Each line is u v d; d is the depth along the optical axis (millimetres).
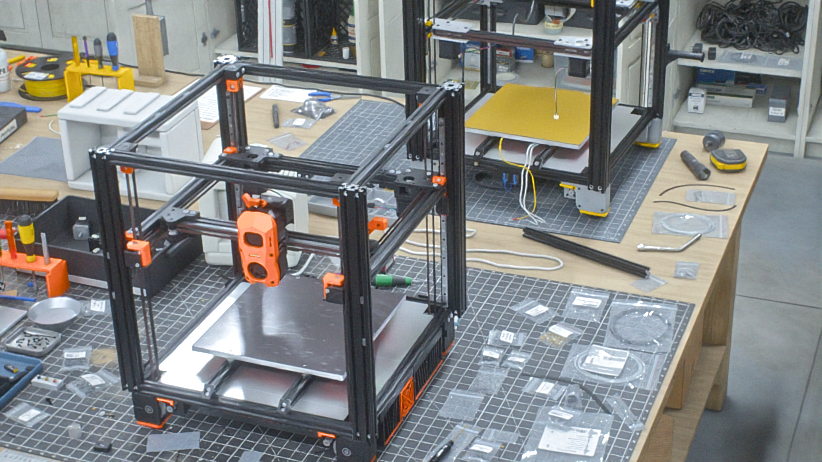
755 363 4215
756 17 5522
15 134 3943
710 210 3422
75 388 2801
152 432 2679
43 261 3123
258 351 2647
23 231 3078
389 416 2651
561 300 3066
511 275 3167
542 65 6131
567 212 3430
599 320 2989
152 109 3524
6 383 2778
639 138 3692
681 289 3099
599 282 3135
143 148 3656
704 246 3267
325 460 2588
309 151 3782
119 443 2651
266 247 2457
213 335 2701
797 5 5539
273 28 5821
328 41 6223
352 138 3849
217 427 2687
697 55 3578
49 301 3076
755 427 3934
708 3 5910
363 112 4005
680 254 3237
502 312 3028
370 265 2438
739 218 3412
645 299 3060
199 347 2665
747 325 4403
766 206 5108
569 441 2613
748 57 5455
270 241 2454
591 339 2924
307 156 3755
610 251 3258
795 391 4082
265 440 2647
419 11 3342
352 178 2308
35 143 3884
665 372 2810
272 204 2471
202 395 2587
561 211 3435
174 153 3500
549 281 3139
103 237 2505
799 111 5377
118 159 2423
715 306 3865
